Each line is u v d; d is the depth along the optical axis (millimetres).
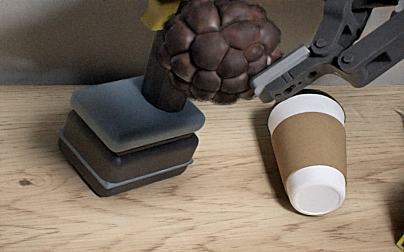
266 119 893
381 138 936
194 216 757
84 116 714
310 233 790
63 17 797
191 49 537
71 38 817
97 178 727
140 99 736
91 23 814
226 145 842
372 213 839
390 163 908
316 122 808
